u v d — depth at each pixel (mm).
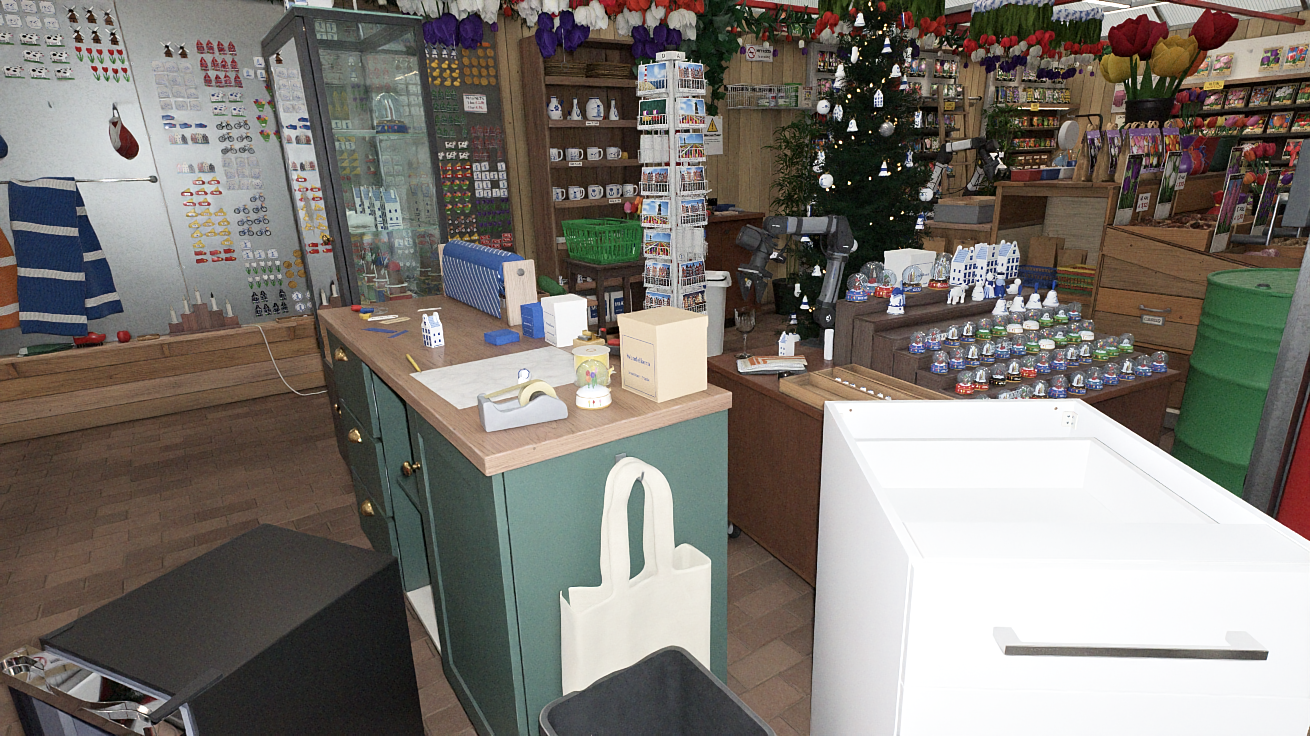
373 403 1945
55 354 3625
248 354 4191
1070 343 2220
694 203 2818
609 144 5214
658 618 1368
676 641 1403
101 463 3393
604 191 5280
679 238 3026
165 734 1145
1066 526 940
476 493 1276
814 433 1950
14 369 3588
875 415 1413
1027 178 3969
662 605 1365
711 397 1373
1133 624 868
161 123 3725
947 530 935
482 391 1439
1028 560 868
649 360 1343
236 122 3903
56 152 3528
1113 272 3494
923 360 2005
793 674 1905
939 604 870
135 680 1236
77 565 2539
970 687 906
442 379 1525
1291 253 3278
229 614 1391
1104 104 8137
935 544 903
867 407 1408
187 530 2750
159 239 3833
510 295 1975
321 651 1407
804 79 6168
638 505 1349
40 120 3471
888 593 970
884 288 2258
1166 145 3723
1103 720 912
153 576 2452
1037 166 8184
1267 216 3480
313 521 2785
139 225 3772
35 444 3649
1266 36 6909
